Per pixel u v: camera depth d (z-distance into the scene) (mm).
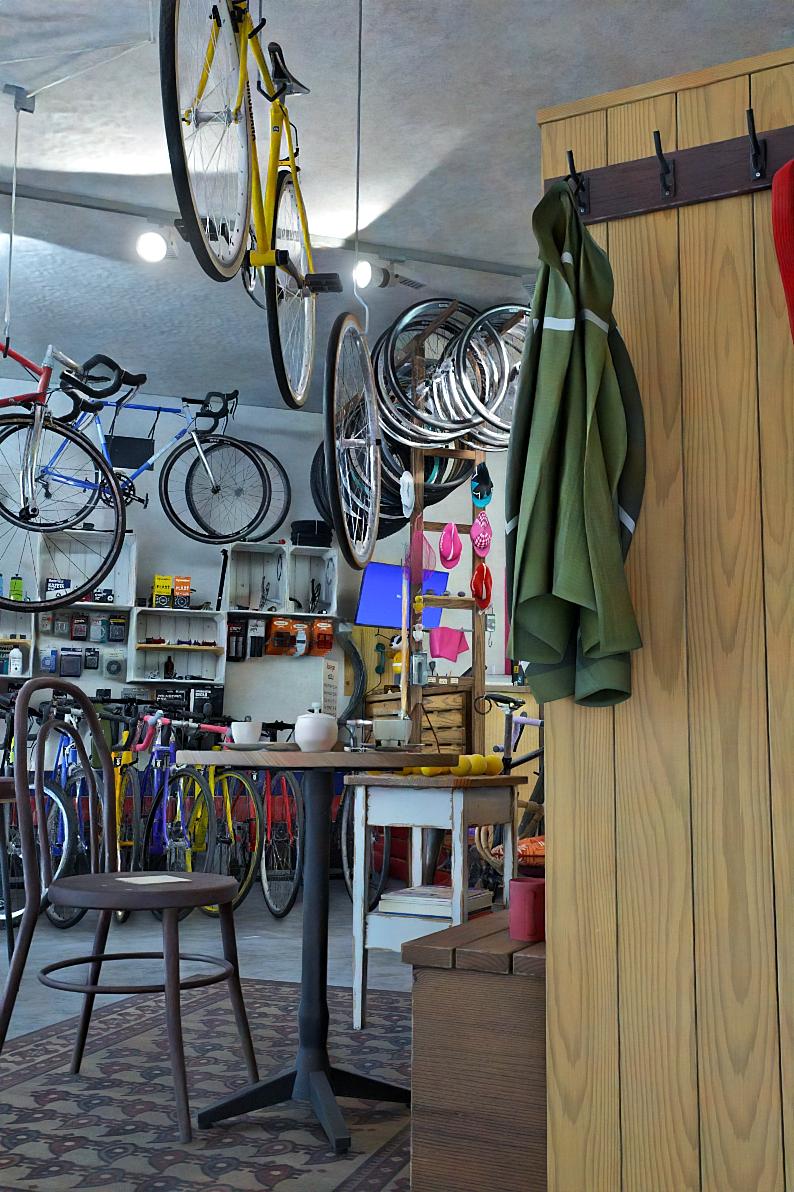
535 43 3698
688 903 1726
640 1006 1737
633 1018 1740
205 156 4417
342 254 5267
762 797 1699
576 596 1667
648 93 1909
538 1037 1831
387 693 7404
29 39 3714
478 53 3753
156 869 7016
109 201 4782
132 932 4770
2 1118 2359
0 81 3947
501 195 4694
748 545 1752
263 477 6989
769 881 1680
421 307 5645
